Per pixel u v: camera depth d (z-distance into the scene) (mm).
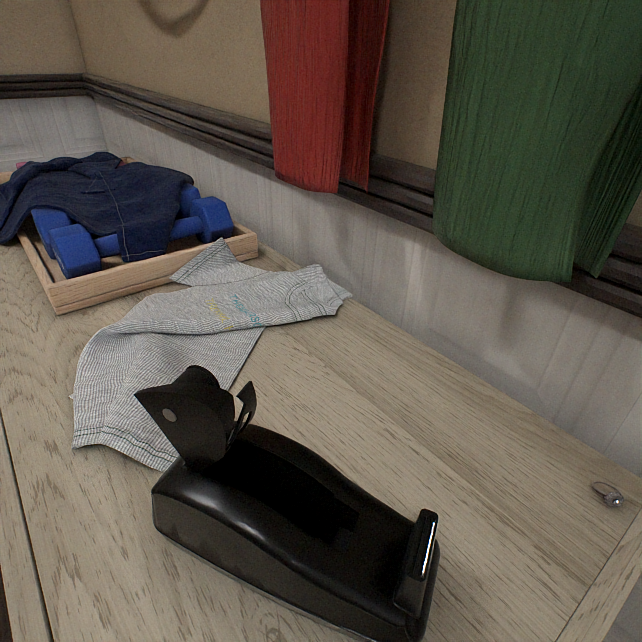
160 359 410
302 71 391
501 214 280
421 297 502
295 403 403
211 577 272
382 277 544
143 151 1113
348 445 363
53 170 818
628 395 353
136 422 353
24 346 464
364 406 402
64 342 472
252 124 628
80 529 296
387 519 261
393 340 491
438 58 383
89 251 536
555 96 234
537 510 317
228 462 296
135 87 980
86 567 275
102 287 532
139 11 841
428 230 434
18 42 1152
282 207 674
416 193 431
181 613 254
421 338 526
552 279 283
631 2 202
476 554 288
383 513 263
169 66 820
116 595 262
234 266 628
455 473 342
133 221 628
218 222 638
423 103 411
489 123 269
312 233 633
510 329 421
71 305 518
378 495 324
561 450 364
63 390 409
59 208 590
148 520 302
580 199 266
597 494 326
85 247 533
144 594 262
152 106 901
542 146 248
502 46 248
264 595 257
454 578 275
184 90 804
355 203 536
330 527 287
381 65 434
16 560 279
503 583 273
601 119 234
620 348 345
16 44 1151
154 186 702
